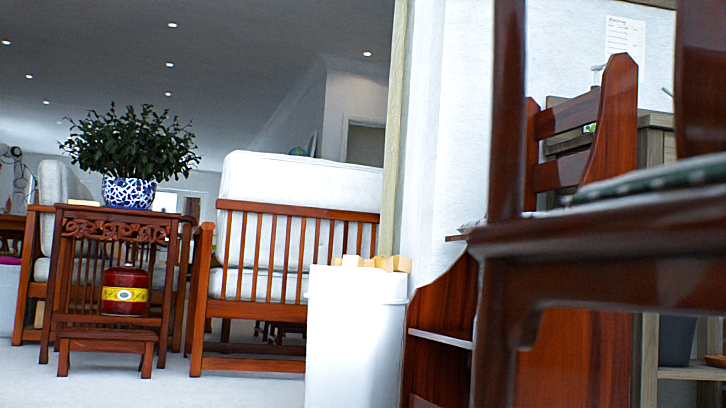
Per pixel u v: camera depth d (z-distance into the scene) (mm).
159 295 3704
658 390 2363
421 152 2378
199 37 7038
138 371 2922
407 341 2088
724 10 579
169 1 6150
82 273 3649
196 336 2872
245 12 6285
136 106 10231
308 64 7675
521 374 1652
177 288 3704
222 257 3000
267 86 8674
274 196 3032
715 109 553
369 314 2083
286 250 3004
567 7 2399
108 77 8763
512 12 538
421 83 2442
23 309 3511
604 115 1765
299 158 3067
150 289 3673
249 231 3014
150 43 7331
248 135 11782
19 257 7390
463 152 2261
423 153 2358
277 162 3033
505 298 503
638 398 1767
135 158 3218
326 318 2113
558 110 2121
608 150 1759
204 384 2701
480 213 2258
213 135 11987
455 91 2271
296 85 8492
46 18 6794
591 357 1700
